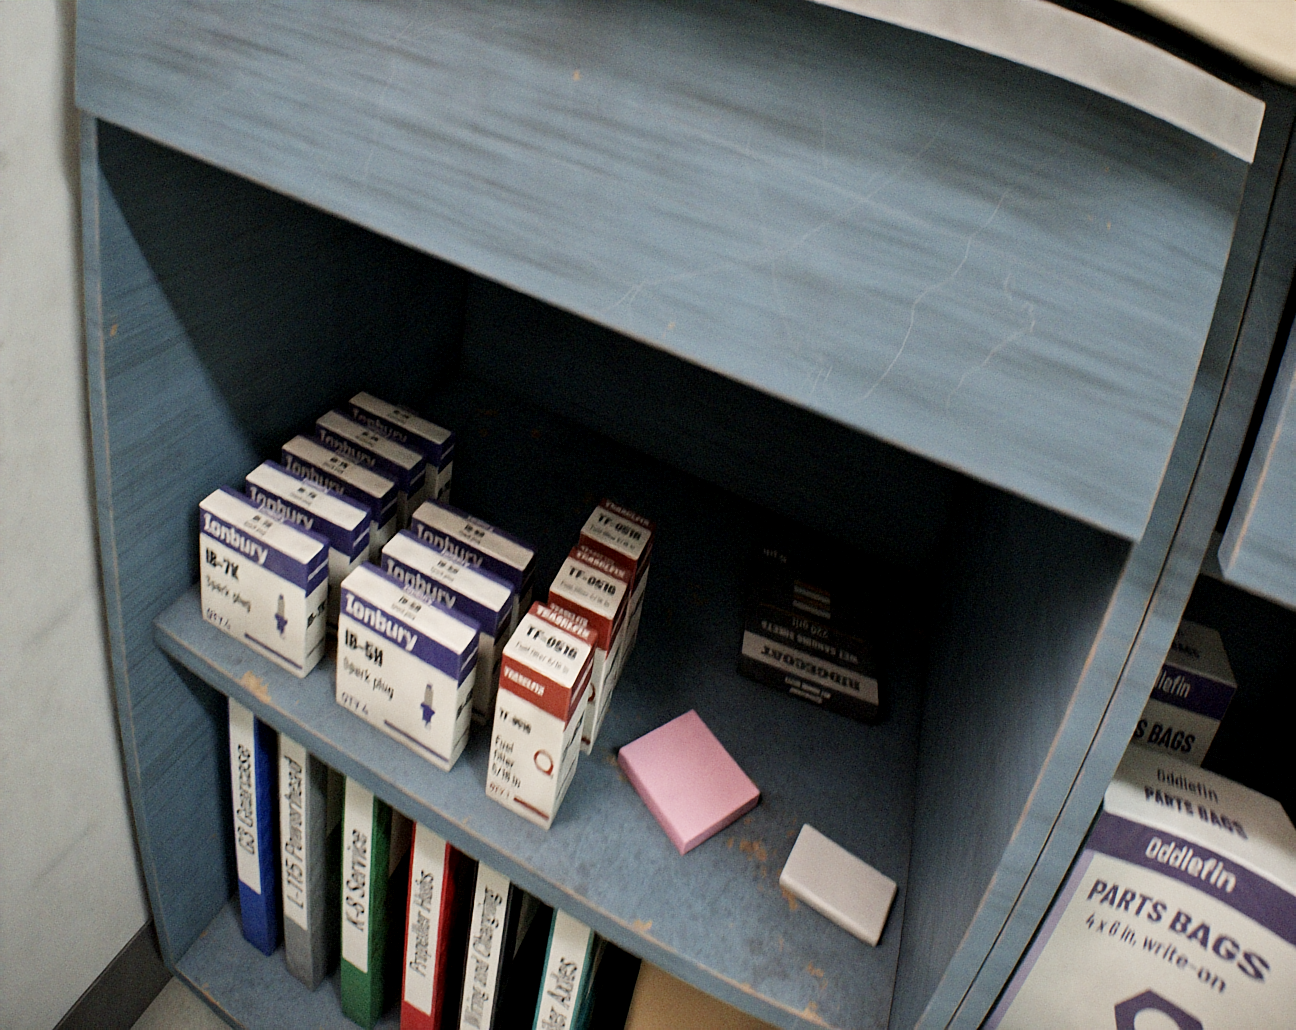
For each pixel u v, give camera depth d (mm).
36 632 598
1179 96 250
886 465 887
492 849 559
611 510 695
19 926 611
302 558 604
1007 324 315
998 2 267
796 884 566
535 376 1024
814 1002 505
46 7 498
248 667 633
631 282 369
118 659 628
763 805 626
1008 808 405
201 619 659
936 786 592
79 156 557
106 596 613
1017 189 303
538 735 556
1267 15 229
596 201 366
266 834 743
